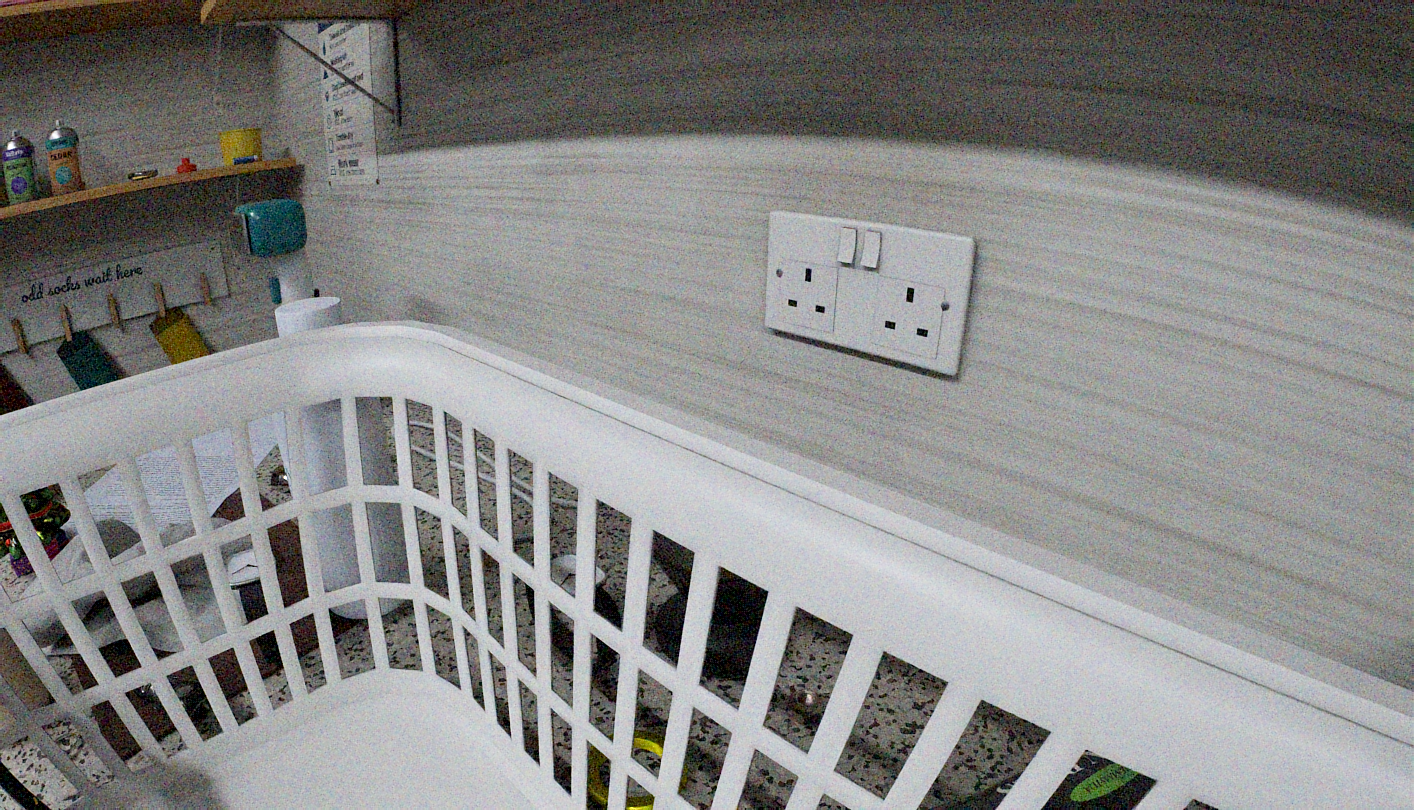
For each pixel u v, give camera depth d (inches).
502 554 11.20
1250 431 9.91
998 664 5.24
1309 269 8.34
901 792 6.07
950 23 12.13
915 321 14.74
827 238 15.86
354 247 40.61
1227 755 3.70
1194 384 10.63
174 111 43.17
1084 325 12.14
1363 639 8.40
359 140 35.81
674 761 8.67
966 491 15.34
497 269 28.22
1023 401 13.65
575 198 23.08
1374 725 2.86
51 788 10.19
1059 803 8.71
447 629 16.72
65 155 33.89
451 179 29.09
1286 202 8.35
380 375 12.69
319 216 44.68
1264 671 3.62
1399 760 2.59
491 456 26.33
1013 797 5.14
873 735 13.12
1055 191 11.77
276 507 12.24
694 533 7.82
